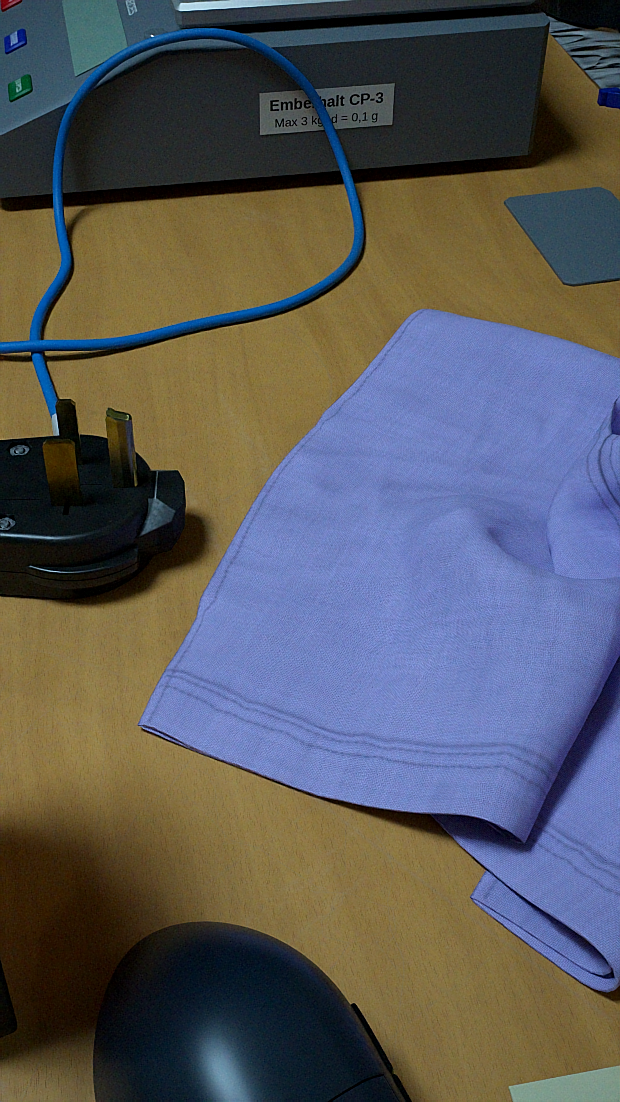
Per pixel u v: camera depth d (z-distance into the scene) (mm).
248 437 552
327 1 659
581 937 380
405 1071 353
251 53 656
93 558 468
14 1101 346
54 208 665
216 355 596
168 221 684
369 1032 331
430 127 701
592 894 377
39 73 685
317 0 658
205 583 488
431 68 679
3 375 582
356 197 684
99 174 683
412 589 474
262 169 698
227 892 392
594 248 664
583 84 811
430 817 413
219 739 431
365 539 501
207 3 650
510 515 495
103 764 426
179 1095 310
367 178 720
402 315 622
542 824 406
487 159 738
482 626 439
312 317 619
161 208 693
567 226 680
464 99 694
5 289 634
